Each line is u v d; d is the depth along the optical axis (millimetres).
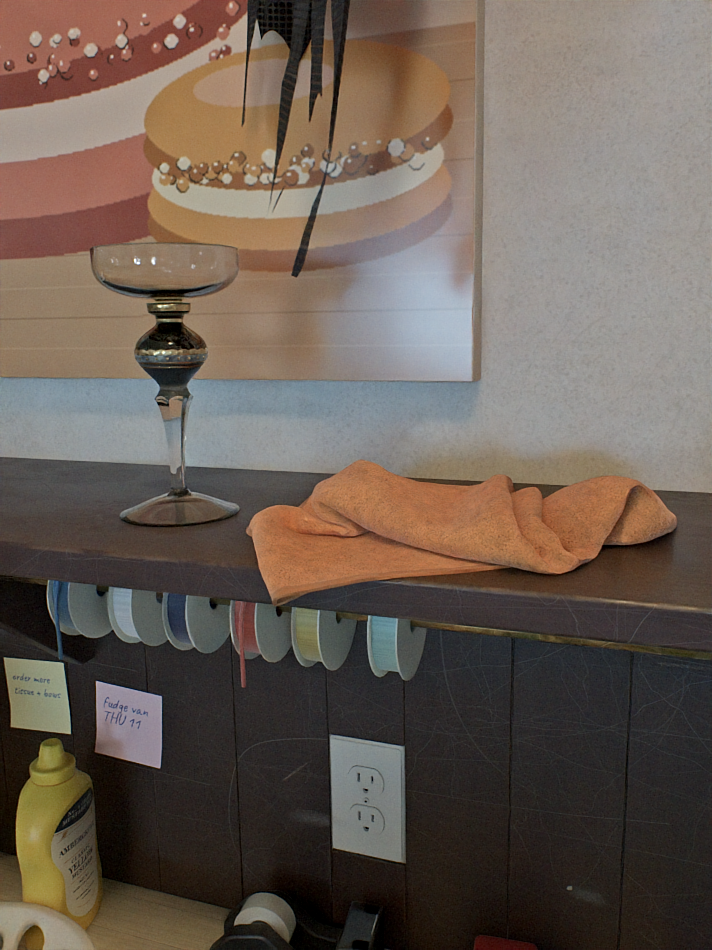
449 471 665
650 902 667
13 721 865
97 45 668
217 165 651
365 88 602
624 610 377
